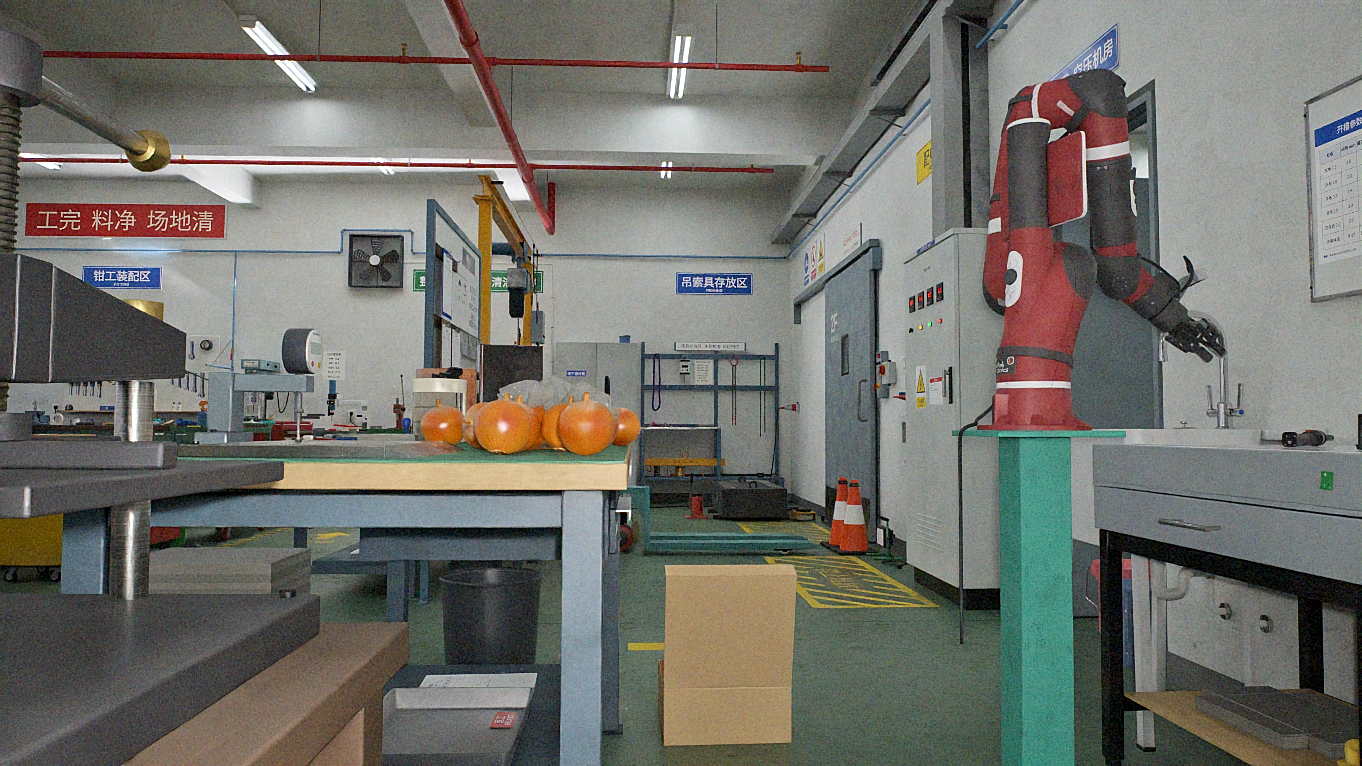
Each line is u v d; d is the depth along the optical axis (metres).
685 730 2.421
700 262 10.514
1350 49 2.272
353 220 10.347
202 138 7.359
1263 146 2.595
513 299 7.715
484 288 6.032
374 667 0.788
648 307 10.460
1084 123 1.876
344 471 1.038
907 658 3.343
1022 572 1.680
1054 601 1.681
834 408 7.884
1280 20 2.524
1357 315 2.250
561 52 6.724
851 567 5.529
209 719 0.605
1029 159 1.734
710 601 2.388
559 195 10.474
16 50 0.635
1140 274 2.038
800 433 9.861
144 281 10.195
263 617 0.743
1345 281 2.270
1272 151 2.558
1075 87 1.862
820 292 8.848
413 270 10.346
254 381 1.267
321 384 10.240
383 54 6.764
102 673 0.571
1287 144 2.498
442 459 1.080
